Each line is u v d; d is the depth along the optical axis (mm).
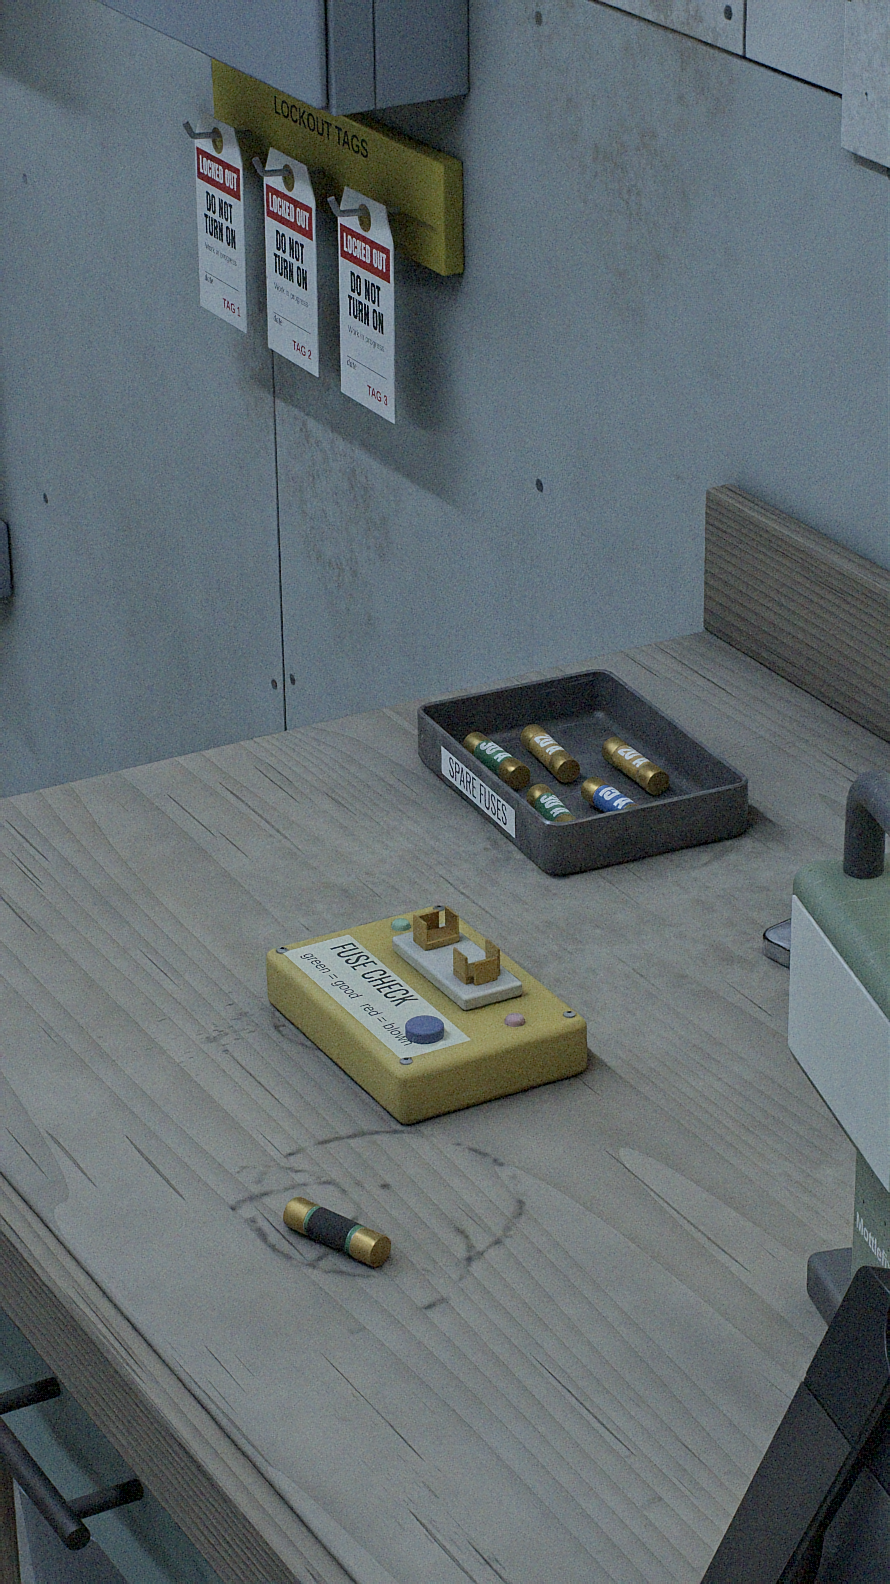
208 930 1848
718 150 2093
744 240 2090
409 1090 1662
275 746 2046
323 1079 1711
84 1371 1547
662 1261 1568
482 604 2477
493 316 2373
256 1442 1454
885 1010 1352
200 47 2419
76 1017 1768
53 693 3240
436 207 2374
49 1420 1704
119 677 3092
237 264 2599
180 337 2822
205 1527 1458
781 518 2102
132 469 2965
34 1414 1722
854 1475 1252
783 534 2085
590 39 2190
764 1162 1640
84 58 2865
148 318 2868
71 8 2865
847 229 1997
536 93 2260
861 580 2024
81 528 3092
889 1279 1271
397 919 1783
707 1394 1480
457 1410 1472
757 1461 1438
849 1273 1518
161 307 2841
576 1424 1462
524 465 2381
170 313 2828
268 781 2005
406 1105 1665
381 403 2446
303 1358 1506
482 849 1926
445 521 2497
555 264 2287
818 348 2048
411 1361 1503
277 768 2019
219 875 1903
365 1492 1423
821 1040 1425
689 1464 1437
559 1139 1660
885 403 2002
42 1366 1695
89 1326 1533
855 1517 1255
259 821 1960
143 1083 1710
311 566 2704
